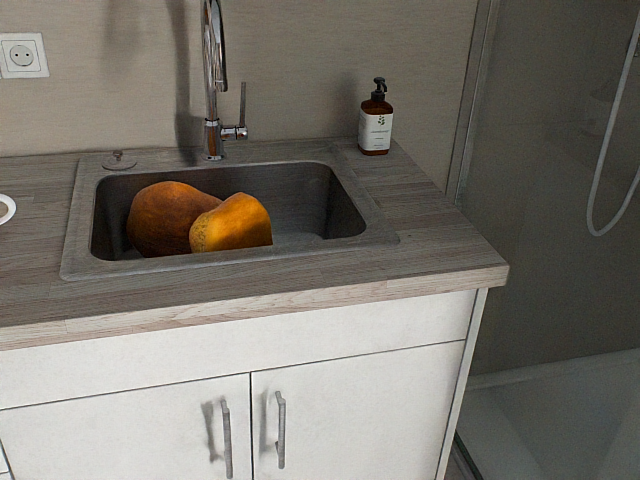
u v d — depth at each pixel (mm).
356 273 933
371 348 1046
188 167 1220
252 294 877
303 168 1280
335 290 905
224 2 1194
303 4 1234
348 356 1048
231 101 1303
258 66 1278
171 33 1199
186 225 1110
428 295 1014
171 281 896
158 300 856
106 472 1041
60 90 1203
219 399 1018
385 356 1065
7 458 981
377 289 925
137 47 1197
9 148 1237
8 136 1224
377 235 1026
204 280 901
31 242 969
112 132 1273
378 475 1246
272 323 960
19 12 1114
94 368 918
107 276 898
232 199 1053
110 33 1171
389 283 925
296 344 997
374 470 1233
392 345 1055
